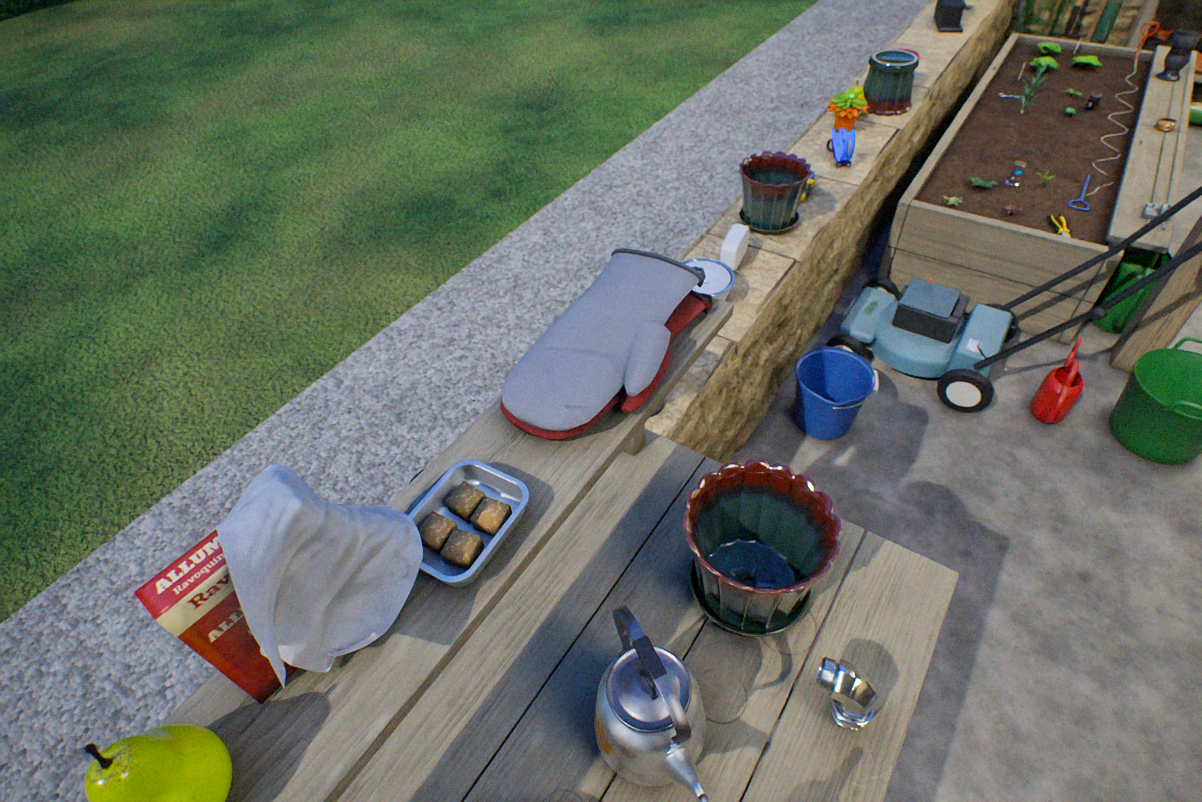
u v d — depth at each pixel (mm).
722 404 1836
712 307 919
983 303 2512
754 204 1936
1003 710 1575
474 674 938
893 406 2272
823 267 2181
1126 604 1737
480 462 711
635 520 1103
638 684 762
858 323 2379
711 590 922
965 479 2043
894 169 2670
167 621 460
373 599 612
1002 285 2427
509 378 776
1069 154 2700
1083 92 3100
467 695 917
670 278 863
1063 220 2347
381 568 608
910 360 2259
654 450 1205
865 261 2862
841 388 2245
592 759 852
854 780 817
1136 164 2490
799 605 976
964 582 1807
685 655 948
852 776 821
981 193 2531
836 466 2108
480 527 673
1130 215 2255
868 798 803
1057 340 2441
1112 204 2423
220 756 501
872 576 1007
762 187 1866
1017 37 3540
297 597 547
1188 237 2035
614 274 881
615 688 768
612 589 1026
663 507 1117
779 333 2098
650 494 1138
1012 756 1506
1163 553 1833
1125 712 1554
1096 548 1855
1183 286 2055
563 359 777
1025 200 2476
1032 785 1464
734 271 1873
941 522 1942
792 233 1991
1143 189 2365
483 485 722
